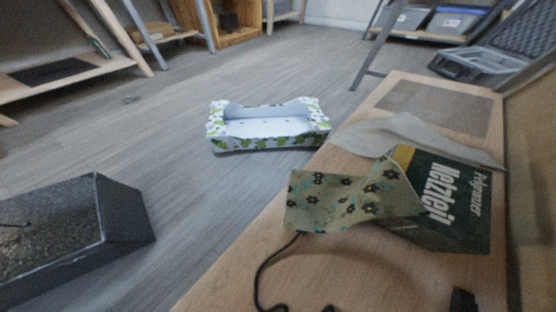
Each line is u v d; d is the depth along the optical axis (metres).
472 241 0.277
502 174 0.481
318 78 1.228
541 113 0.565
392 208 0.312
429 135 0.587
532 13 1.048
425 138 0.572
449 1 1.526
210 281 0.328
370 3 1.791
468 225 0.294
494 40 1.203
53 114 0.971
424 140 0.553
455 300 0.299
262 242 0.372
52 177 0.688
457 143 0.555
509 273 0.359
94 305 0.431
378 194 0.330
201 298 0.312
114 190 0.500
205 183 0.662
